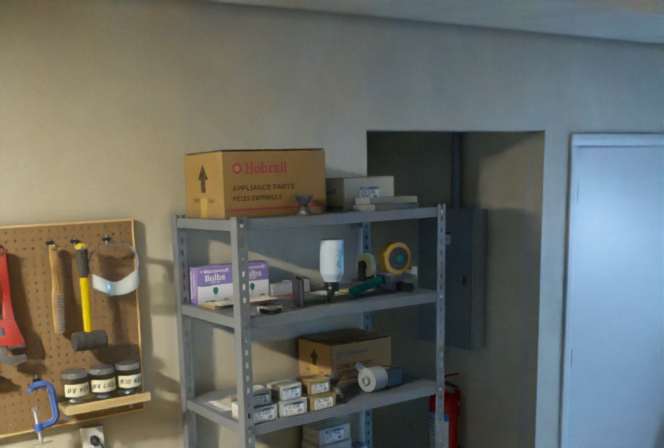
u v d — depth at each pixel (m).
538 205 3.506
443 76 3.084
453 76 3.111
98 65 2.372
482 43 3.166
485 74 3.198
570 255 3.612
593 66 3.533
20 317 2.330
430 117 3.079
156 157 2.510
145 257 2.539
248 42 2.622
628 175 3.776
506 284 3.719
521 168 3.560
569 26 3.212
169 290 2.599
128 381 2.444
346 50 2.830
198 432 2.733
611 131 3.662
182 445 2.707
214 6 2.541
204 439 2.750
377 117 2.945
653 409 4.164
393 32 2.928
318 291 2.746
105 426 2.549
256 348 2.809
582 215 3.641
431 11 2.817
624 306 3.906
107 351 2.488
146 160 2.494
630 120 3.723
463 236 3.772
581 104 3.527
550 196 3.506
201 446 2.747
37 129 2.305
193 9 2.505
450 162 3.926
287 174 2.376
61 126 2.340
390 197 2.504
